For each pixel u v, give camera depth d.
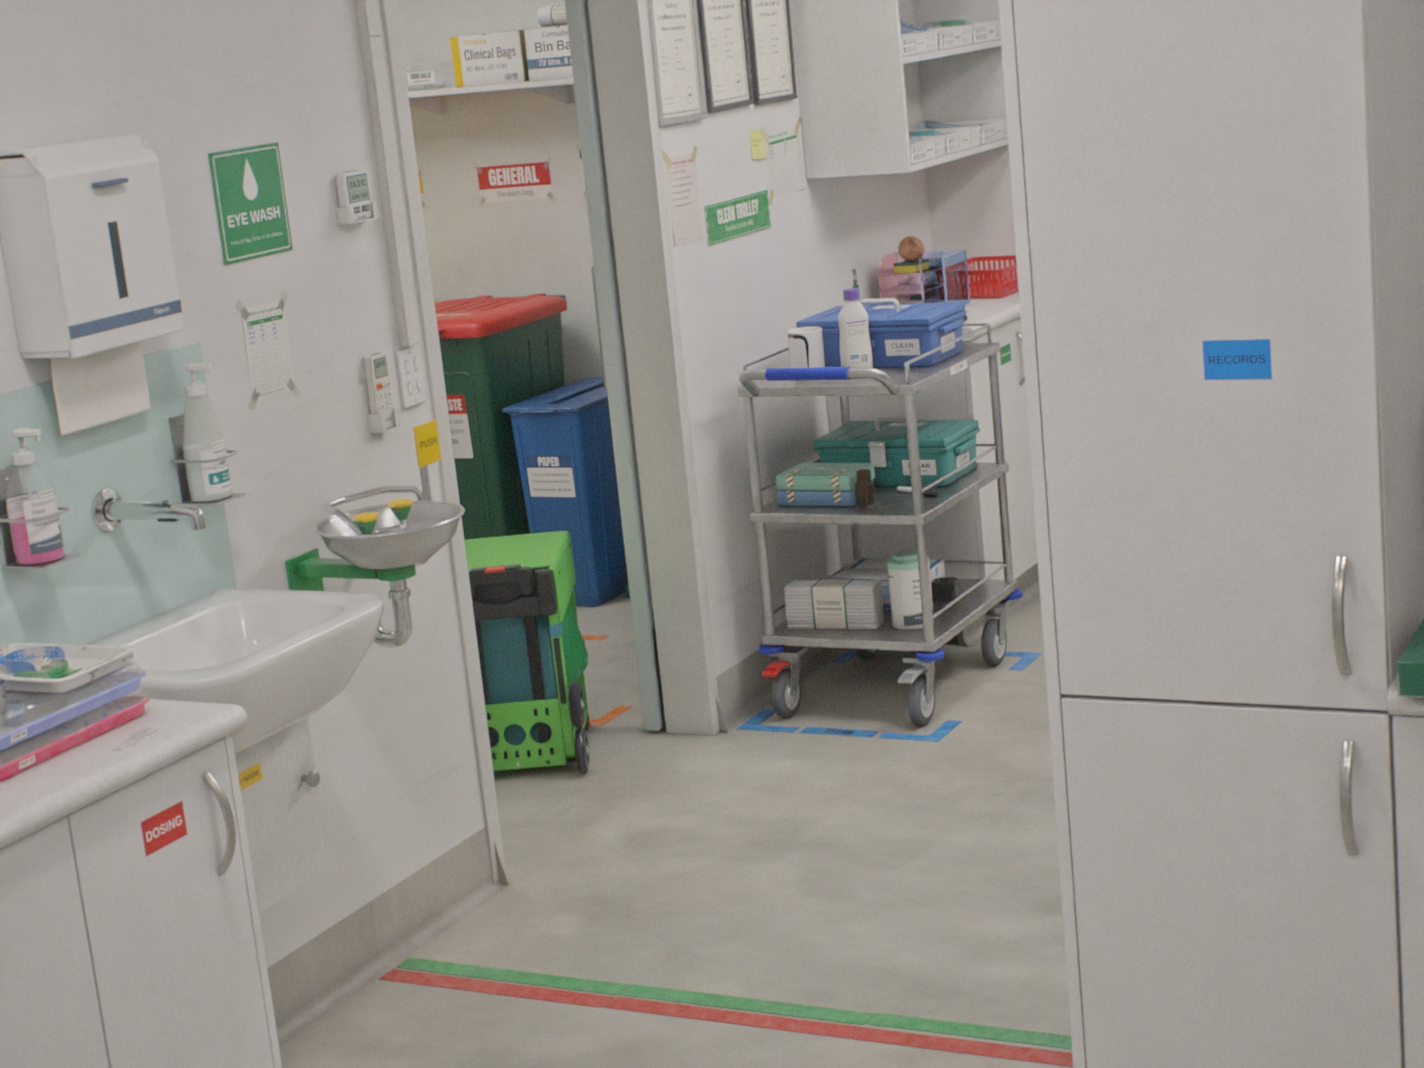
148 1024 3.224
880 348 5.897
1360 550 2.912
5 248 3.740
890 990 4.323
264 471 4.336
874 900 4.753
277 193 4.351
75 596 3.895
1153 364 2.976
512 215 7.802
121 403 3.939
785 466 6.271
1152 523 3.028
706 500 5.876
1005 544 6.233
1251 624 3.000
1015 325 6.566
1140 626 3.069
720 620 5.953
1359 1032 3.066
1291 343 2.889
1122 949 3.194
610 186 5.670
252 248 4.289
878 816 5.228
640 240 5.668
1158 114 2.896
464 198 7.872
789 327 6.279
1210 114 2.867
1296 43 2.800
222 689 3.648
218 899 3.351
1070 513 3.076
